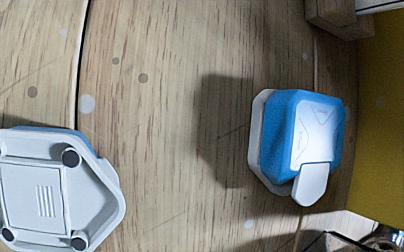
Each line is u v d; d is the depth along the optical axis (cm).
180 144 13.7
